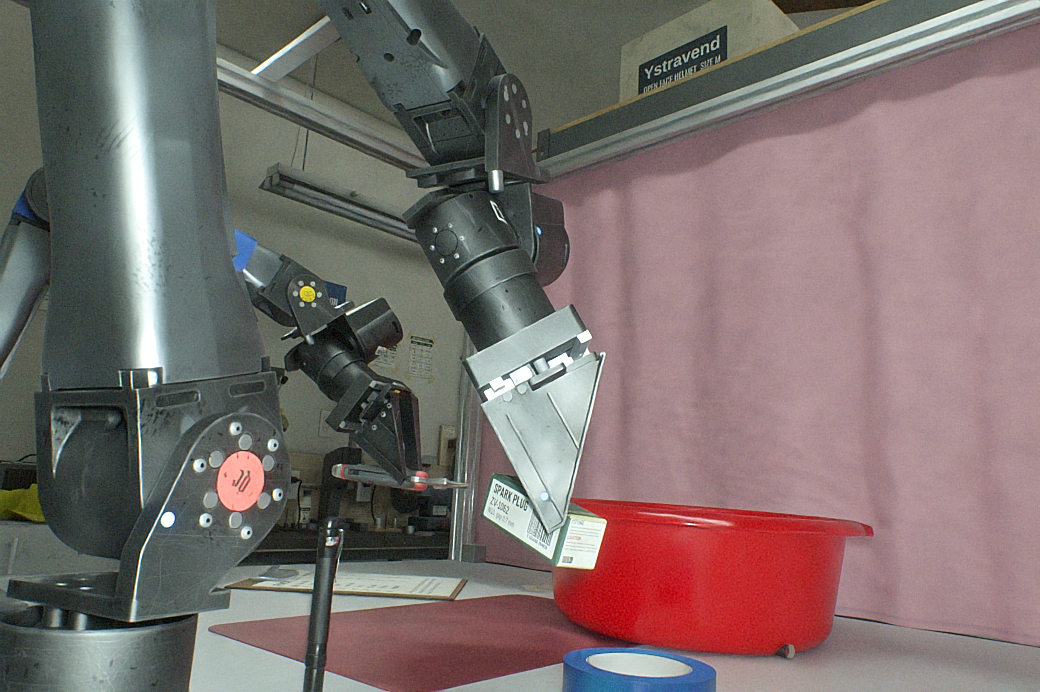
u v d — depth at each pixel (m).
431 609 0.915
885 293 1.099
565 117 3.495
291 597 0.958
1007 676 0.719
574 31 2.843
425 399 3.651
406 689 0.549
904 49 1.098
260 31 2.954
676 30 1.714
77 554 2.002
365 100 3.441
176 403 0.249
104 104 0.240
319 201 2.789
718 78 1.419
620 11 2.711
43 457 0.258
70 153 0.249
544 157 1.721
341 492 3.065
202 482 0.244
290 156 3.241
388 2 0.380
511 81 0.458
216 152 0.270
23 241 0.690
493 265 0.444
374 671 0.597
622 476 1.388
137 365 0.238
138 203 0.243
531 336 0.416
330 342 0.870
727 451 1.245
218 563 0.248
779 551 0.735
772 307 1.224
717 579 0.727
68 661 0.220
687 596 0.731
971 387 1.016
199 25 0.265
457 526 1.596
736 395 1.249
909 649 0.833
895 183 1.124
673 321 1.375
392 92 0.431
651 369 1.378
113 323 0.239
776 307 1.220
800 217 1.231
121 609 0.222
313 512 3.127
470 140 0.452
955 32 1.052
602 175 1.556
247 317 0.275
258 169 3.124
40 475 0.259
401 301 3.603
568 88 3.244
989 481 0.979
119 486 0.239
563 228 0.547
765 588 0.731
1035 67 1.033
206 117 0.265
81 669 0.220
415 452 0.847
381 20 0.387
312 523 2.957
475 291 0.443
